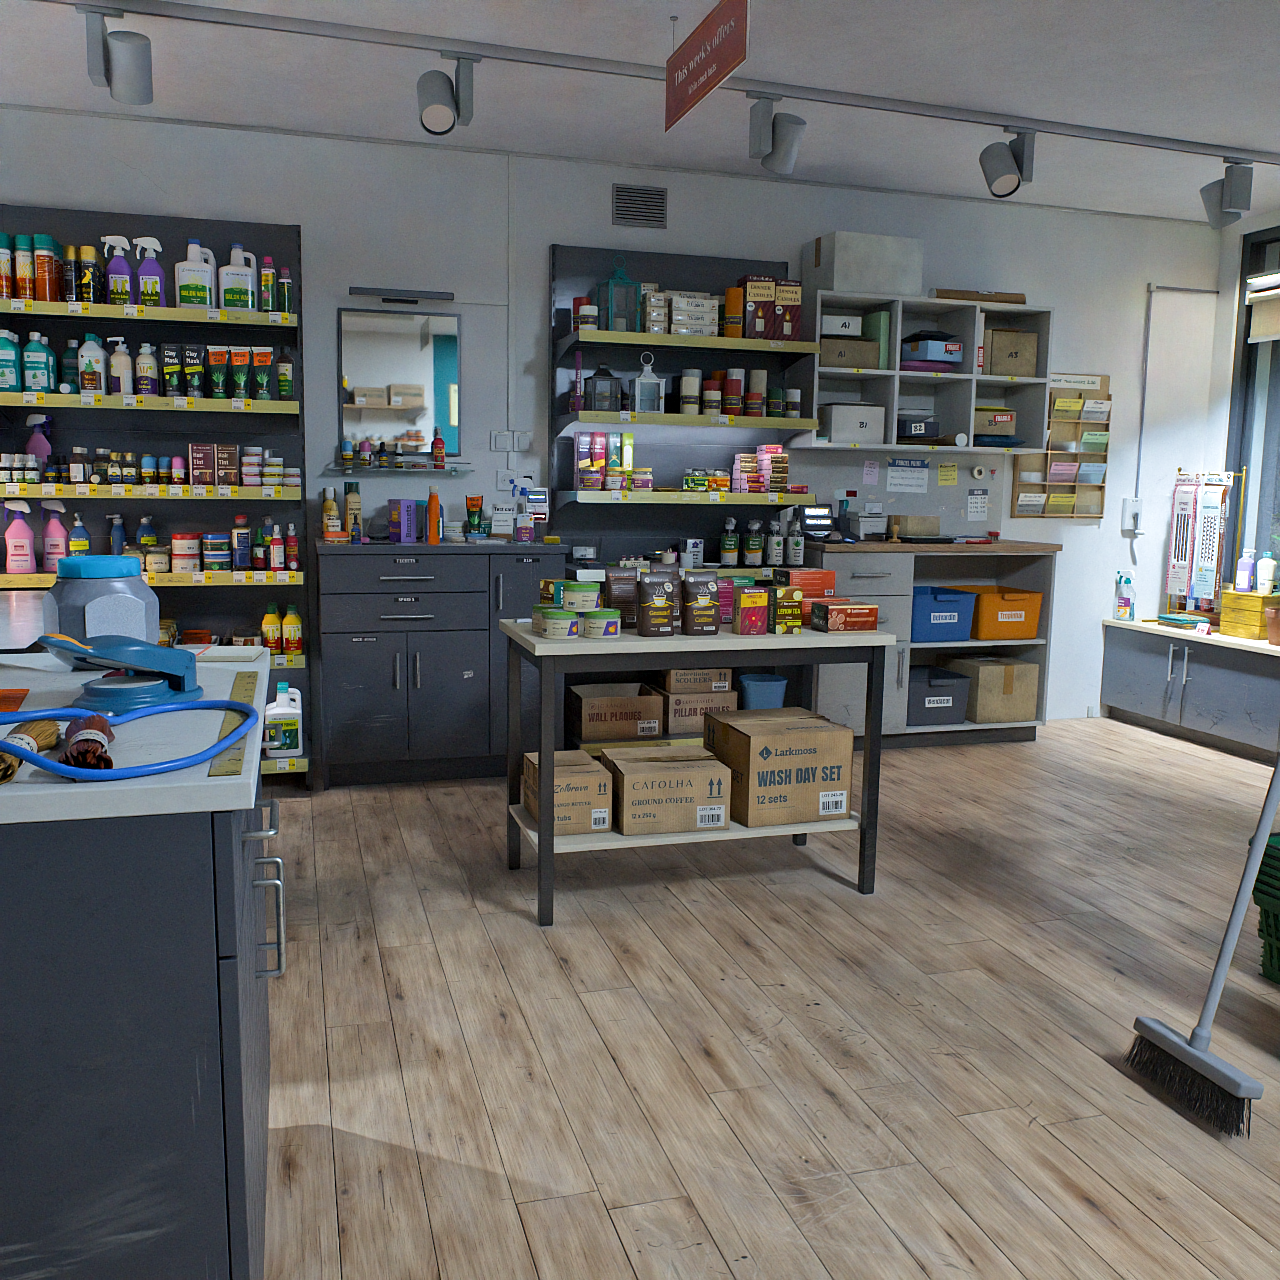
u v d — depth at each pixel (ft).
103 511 13.811
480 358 15.213
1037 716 16.942
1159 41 10.867
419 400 14.997
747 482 14.944
